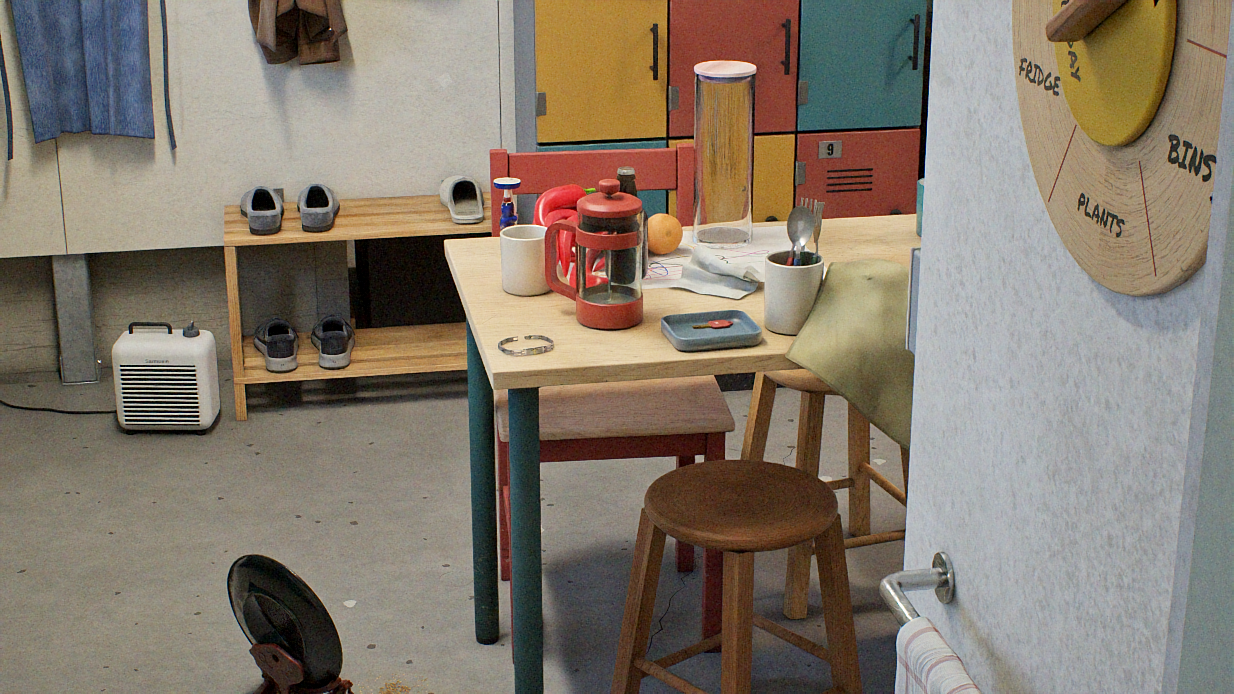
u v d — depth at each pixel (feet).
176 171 15.140
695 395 11.292
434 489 13.691
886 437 14.565
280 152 15.240
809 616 11.907
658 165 11.730
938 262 4.873
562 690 11.075
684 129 14.571
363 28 15.039
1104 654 4.022
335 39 14.532
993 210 4.482
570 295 9.656
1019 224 4.332
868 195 15.016
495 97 15.409
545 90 14.279
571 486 13.737
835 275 9.396
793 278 9.320
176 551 12.763
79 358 15.558
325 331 15.543
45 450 14.351
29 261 15.570
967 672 4.449
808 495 10.008
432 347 15.401
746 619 9.653
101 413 15.037
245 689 11.085
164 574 12.449
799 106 14.677
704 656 11.443
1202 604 2.298
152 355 14.369
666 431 10.897
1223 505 2.219
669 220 10.586
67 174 14.992
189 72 14.906
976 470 4.700
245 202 14.923
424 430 14.709
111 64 14.476
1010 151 4.357
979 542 4.710
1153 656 3.792
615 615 11.925
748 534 9.564
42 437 14.585
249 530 13.064
